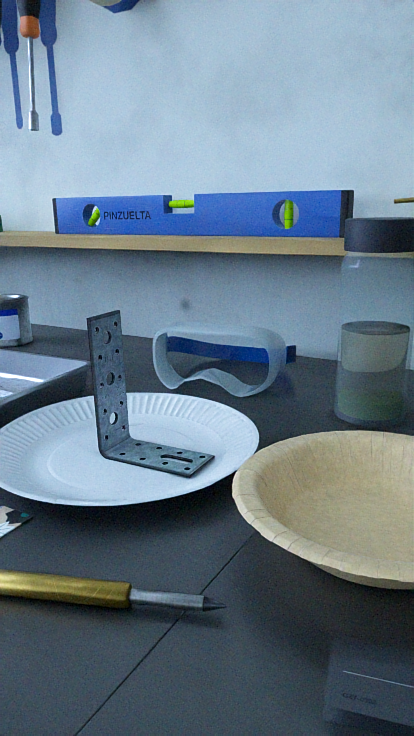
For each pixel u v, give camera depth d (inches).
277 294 31.12
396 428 21.04
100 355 18.35
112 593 11.77
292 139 27.78
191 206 29.16
